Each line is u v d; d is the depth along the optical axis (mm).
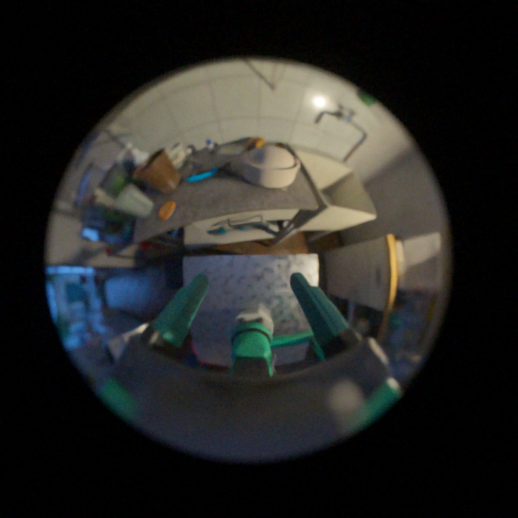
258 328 244
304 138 247
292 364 995
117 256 541
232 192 271
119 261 631
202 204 271
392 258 223
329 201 589
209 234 715
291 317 339
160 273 1125
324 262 1092
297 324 336
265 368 117
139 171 140
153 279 1121
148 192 288
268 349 182
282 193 269
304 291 70
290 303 343
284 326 337
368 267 437
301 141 272
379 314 413
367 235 629
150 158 142
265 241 1130
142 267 1044
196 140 237
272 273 352
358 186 306
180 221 268
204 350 331
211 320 343
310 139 242
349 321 601
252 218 371
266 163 193
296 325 335
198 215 268
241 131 239
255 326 245
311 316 55
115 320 664
